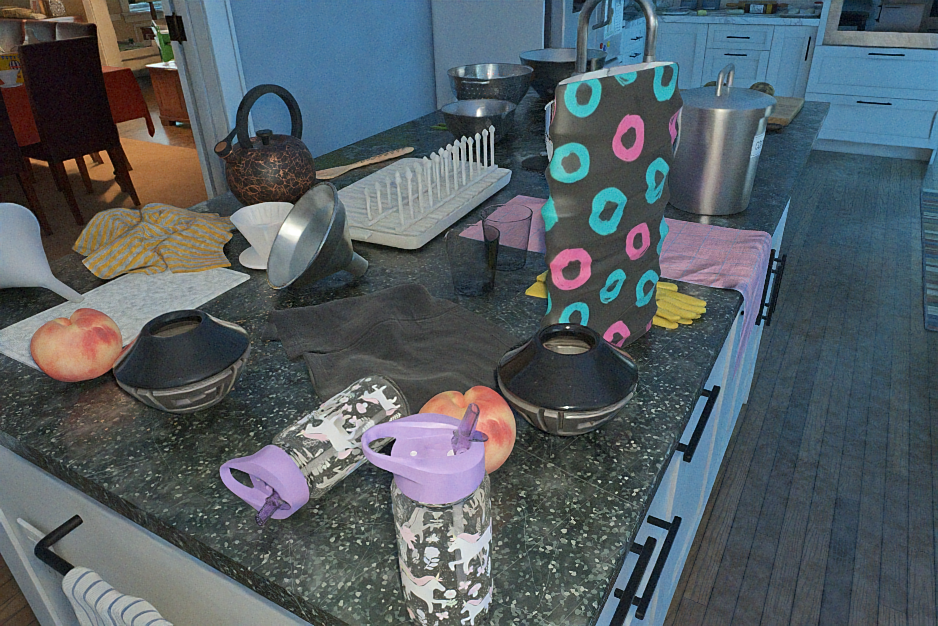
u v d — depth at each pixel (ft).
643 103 2.221
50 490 2.803
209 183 9.143
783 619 4.915
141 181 14.883
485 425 1.951
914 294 9.174
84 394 2.556
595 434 2.251
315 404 2.452
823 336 8.308
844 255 10.340
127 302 3.191
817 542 5.522
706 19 15.001
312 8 9.300
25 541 3.394
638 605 2.466
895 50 13.530
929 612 4.919
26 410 2.478
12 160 11.472
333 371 2.611
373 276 3.381
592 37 11.964
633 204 2.379
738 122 3.648
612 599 2.537
